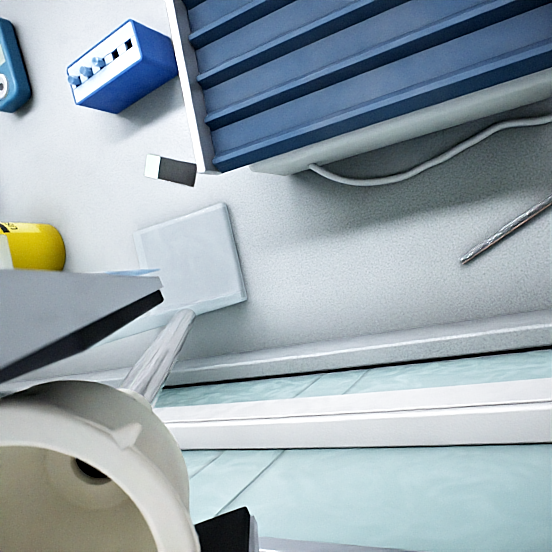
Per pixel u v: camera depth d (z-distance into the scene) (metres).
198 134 0.386
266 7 0.358
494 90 0.325
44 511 0.062
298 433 0.259
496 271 0.401
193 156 0.542
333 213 0.467
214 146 0.400
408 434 0.229
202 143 0.388
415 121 0.357
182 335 0.144
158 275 0.586
